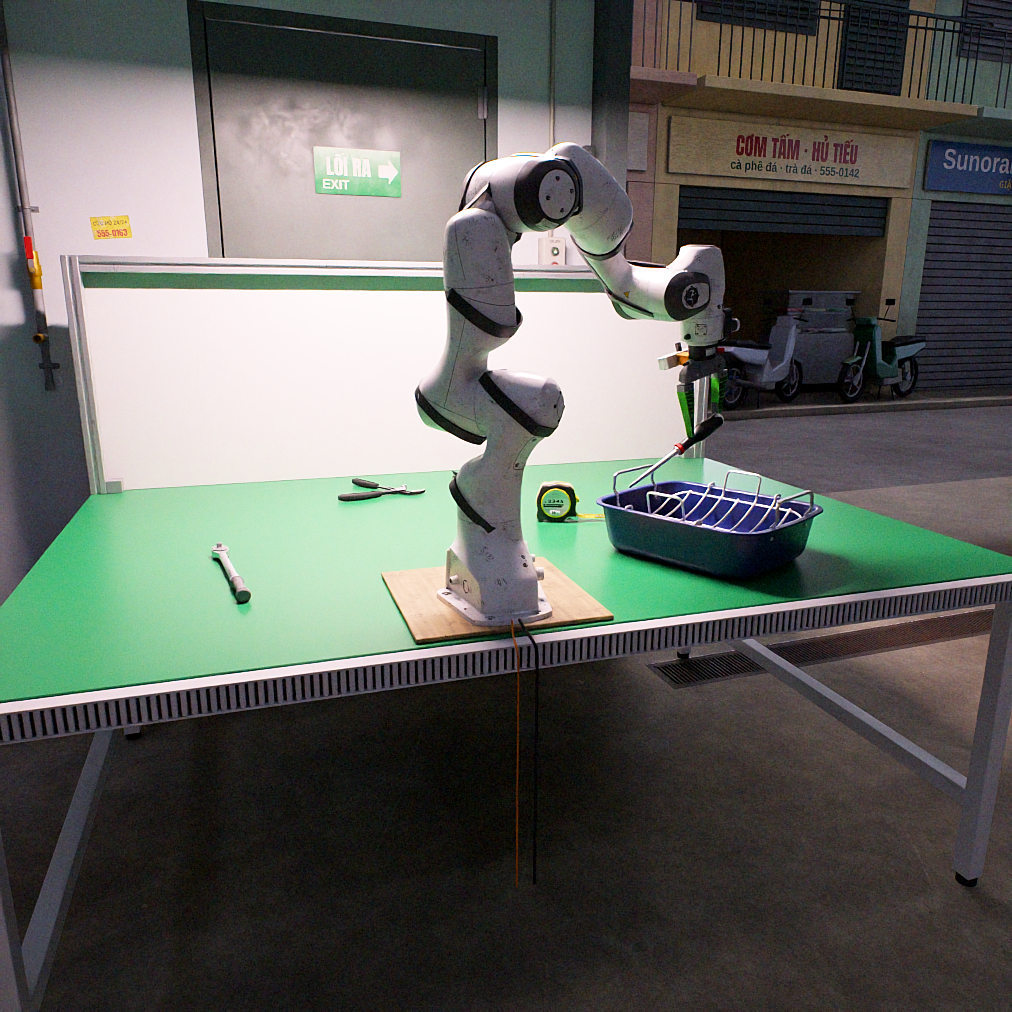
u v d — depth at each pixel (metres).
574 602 1.348
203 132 2.247
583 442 2.604
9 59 2.035
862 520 1.909
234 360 2.217
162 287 2.119
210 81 2.225
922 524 4.683
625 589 1.436
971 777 1.702
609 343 2.551
